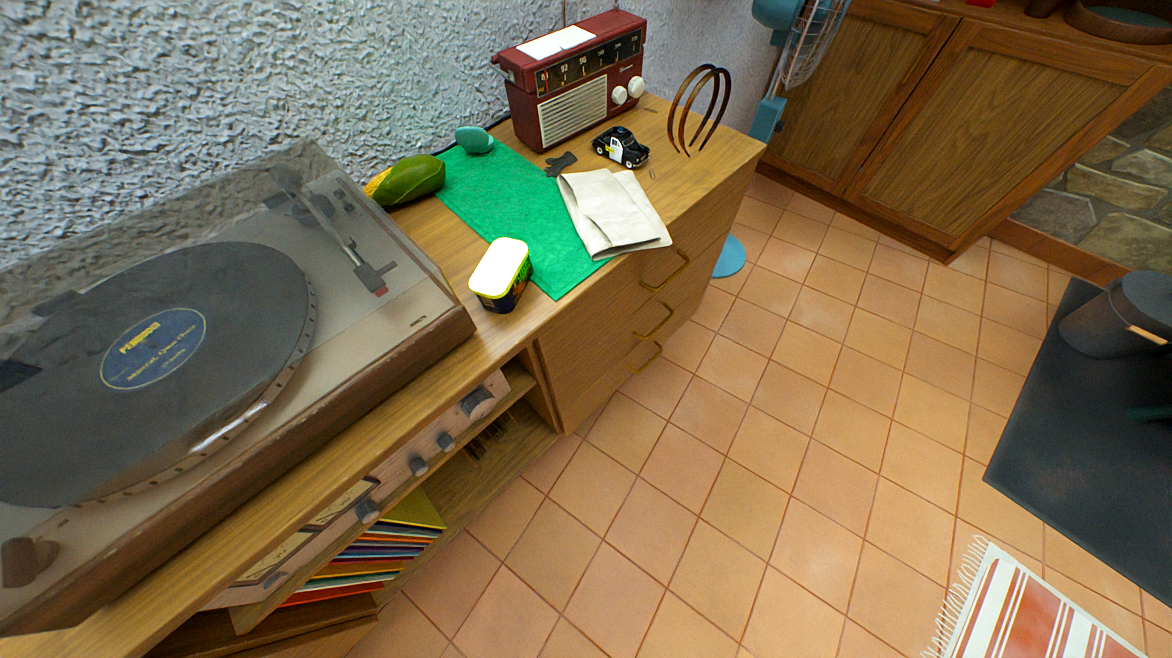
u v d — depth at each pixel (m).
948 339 1.321
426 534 0.793
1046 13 1.021
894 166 1.412
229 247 0.451
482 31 0.651
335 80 0.548
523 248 0.492
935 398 1.207
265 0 0.454
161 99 0.443
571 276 0.528
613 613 0.935
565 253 0.552
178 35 0.424
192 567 0.354
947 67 1.152
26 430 0.333
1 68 0.362
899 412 1.186
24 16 0.354
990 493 1.053
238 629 0.486
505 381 0.605
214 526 0.372
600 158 0.683
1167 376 1.218
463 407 0.550
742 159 0.668
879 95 1.317
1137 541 0.978
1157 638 0.877
